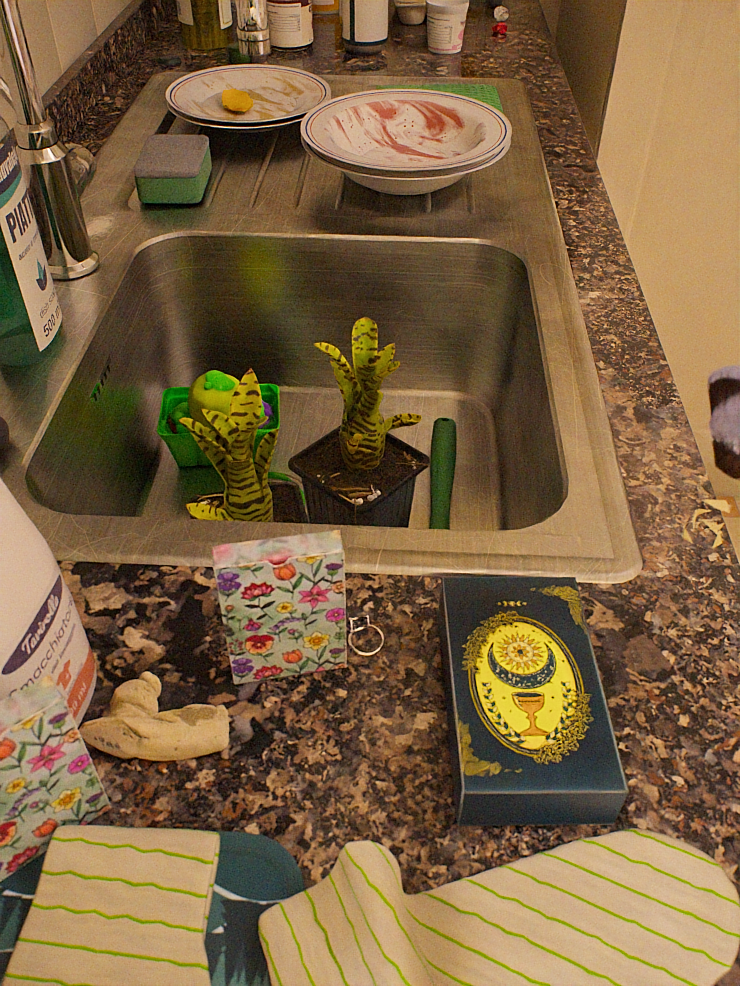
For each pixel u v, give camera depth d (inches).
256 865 14.92
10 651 14.12
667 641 18.51
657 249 55.38
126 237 31.79
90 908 14.11
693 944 13.96
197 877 14.47
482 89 42.85
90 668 17.09
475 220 32.86
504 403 32.64
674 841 15.23
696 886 14.63
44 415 24.04
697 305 58.02
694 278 56.65
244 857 15.02
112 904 14.15
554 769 14.93
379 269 32.67
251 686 17.65
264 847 15.16
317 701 17.40
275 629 16.66
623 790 14.66
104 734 16.20
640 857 15.00
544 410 25.34
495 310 32.97
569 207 33.91
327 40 49.81
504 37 50.31
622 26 46.55
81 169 29.35
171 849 14.65
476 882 14.69
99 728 16.17
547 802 14.87
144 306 31.99
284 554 15.40
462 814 15.15
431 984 12.95
